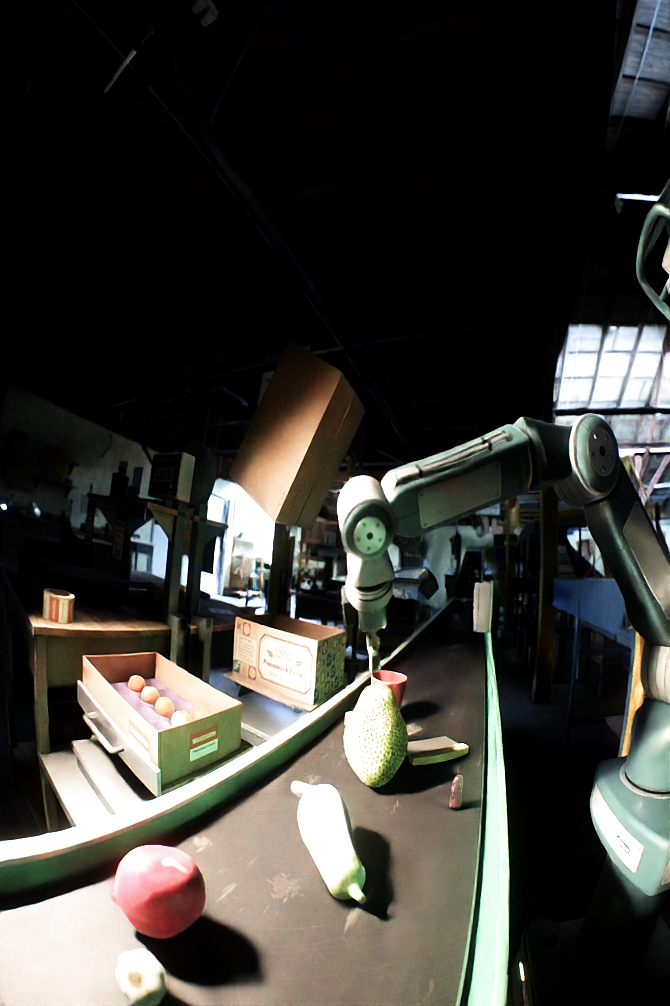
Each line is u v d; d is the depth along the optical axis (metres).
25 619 0.660
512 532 7.480
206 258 2.934
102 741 0.528
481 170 1.887
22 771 0.684
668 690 0.305
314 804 0.364
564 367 5.824
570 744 1.883
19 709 1.222
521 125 1.384
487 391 4.222
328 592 3.163
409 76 1.445
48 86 1.139
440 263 2.750
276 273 2.843
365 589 0.435
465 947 0.187
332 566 8.235
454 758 0.608
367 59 1.401
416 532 0.418
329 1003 0.137
